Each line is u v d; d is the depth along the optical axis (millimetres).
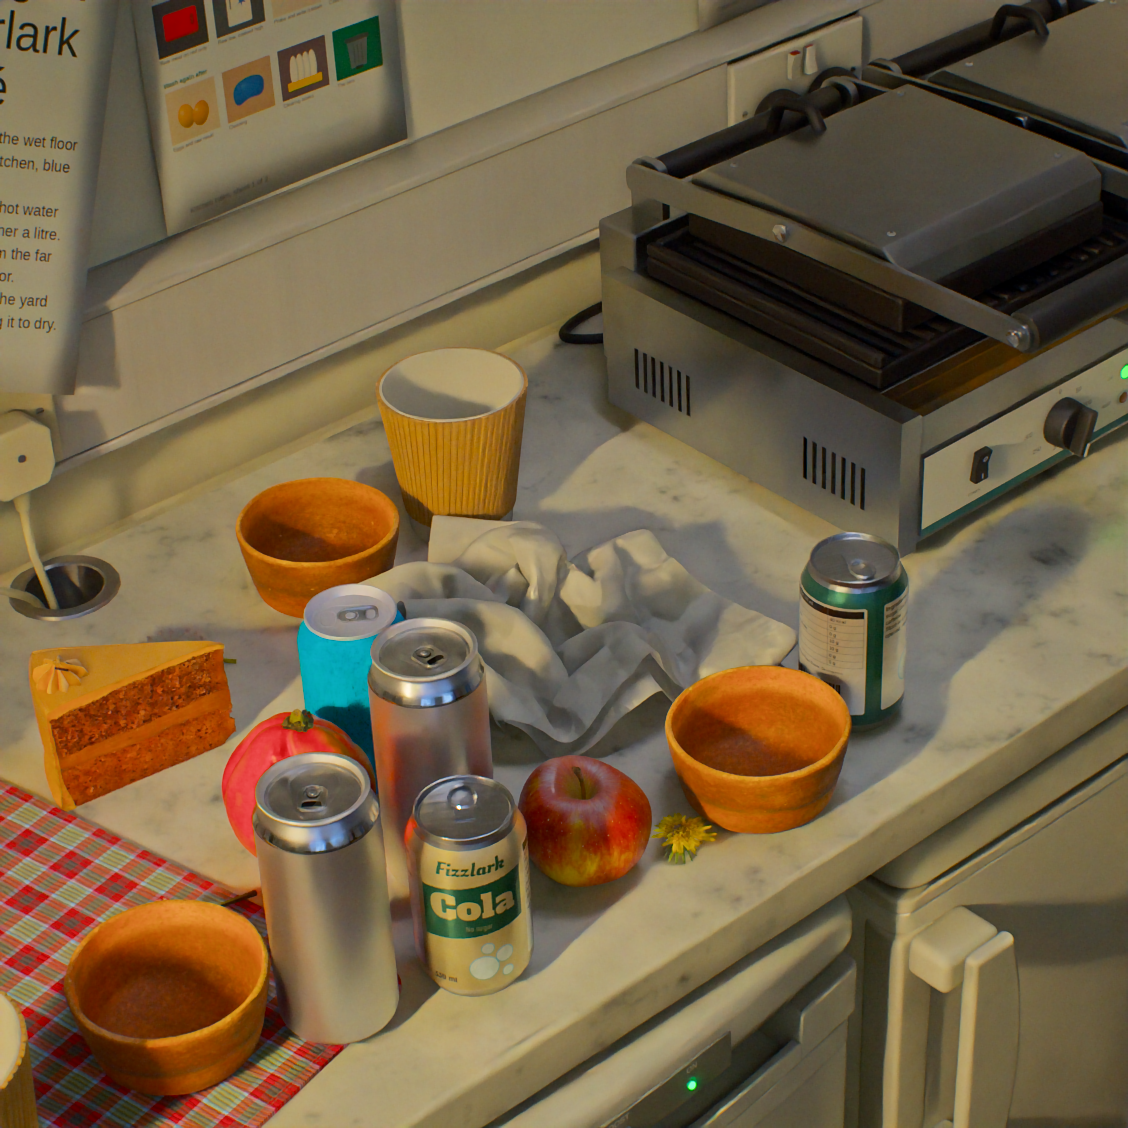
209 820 1582
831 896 1550
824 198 1783
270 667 1709
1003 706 1640
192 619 1758
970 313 1669
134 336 1742
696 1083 1514
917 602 1737
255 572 1734
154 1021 1425
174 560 1817
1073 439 1794
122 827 1580
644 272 1887
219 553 1822
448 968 1427
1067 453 1832
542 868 1499
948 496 1756
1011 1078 1724
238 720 1663
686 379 1846
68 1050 1419
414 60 1867
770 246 1807
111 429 1762
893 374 1738
